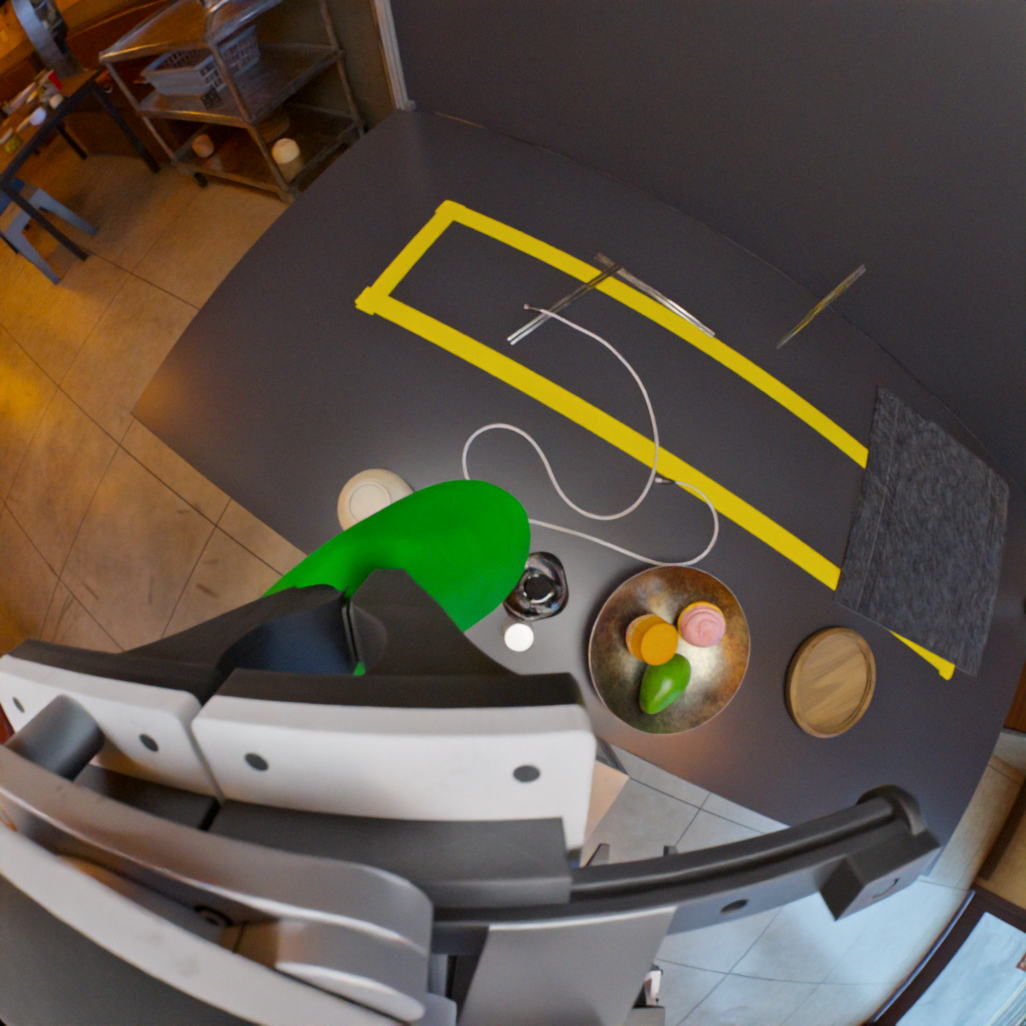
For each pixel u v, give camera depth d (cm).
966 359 53.7
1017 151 21.8
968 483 62.6
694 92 46.1
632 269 66.4
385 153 69.8
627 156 63.4
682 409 63.0
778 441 62.8
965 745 55.7
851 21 23.8
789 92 38.2
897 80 26.9
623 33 41.9
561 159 70.0
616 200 68.7
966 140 26.7
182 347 63.2
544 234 67.1
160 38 65.2
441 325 64.1
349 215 67.2
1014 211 28.7
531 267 66.0
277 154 123.6
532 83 57.1
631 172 66.3
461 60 57.1
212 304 64.4
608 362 63.8
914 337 58.9
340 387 62.4
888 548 60.4
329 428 61.5
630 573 59.5
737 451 62.3
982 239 36.0
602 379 63.4
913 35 19.9
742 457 62.2
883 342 64.9
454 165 69.3
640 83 48.9
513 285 65.4
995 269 37.7
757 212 59.6
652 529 60.4
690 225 68.4
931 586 59.6
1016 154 22.2
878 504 61.4
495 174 69.0
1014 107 17.2
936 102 25.6
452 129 71.0
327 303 64.5
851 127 37.1
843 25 24.9
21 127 75.8
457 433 61.7
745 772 55.6
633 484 61.2
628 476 61.4
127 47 66.3
